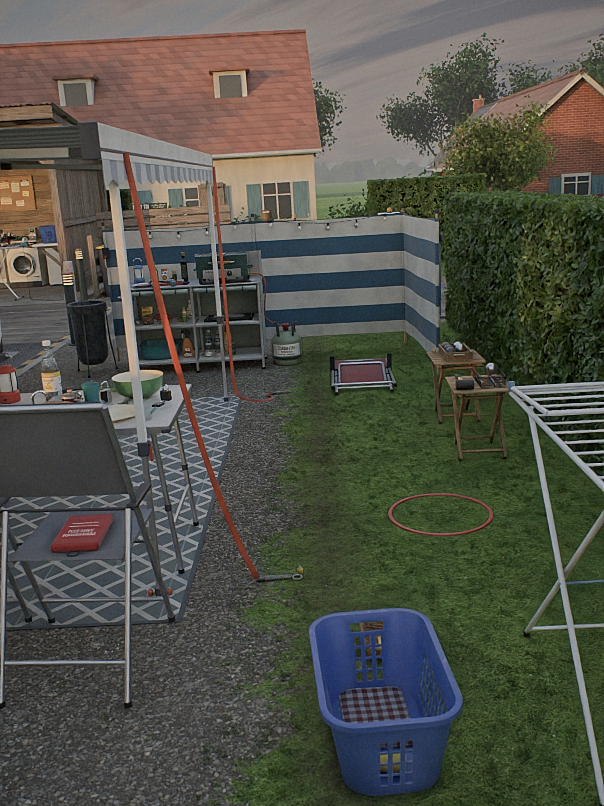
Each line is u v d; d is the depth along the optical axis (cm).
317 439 528.2
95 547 278.6
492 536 373.7
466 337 789.9
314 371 716.2
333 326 802.5
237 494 442.5
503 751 235.4
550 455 469.9
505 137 2078.3
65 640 307.7
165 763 238.7
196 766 236.7
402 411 576.9
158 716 260.1
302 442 523.9
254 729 251.2
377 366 691.8
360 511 410.4
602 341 442.5
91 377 744.0
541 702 256.0
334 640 262.8
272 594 332.9
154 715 260.7
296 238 778.6
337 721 211.3
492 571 341.2
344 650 263.9
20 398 382.4
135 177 317.0
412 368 706.0
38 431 251.4
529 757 230.4
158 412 348.4
